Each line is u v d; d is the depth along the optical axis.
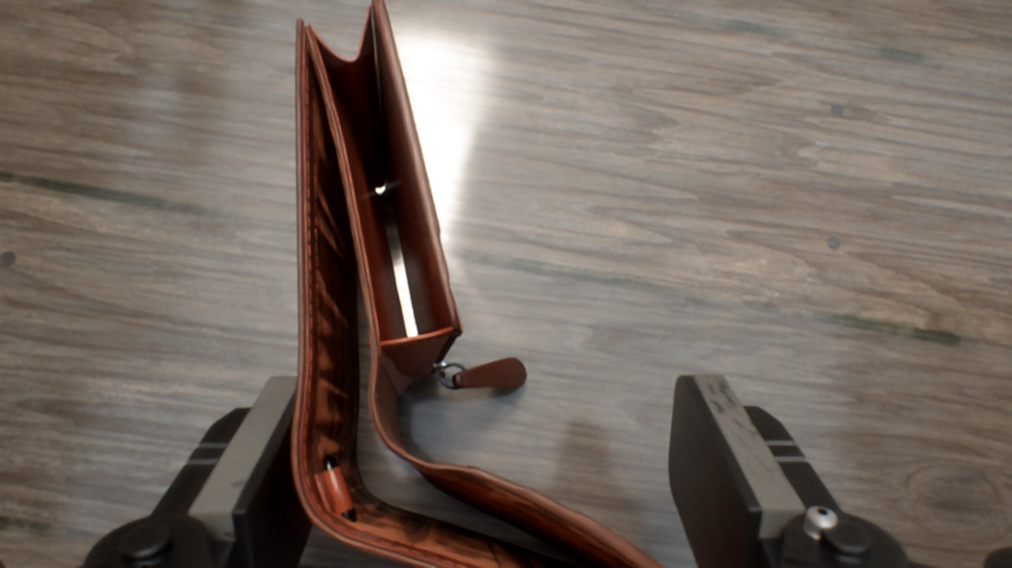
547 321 0.176
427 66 0.188
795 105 0.193
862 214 0.188
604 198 0.184
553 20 0.194
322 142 0.130
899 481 0.173
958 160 0.193
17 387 0.163
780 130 0.192
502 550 0.141
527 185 0.183
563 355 0.174
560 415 0.171
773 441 0.108
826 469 0.173
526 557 0.143
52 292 0.168
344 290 0.150
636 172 0.186
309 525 0.116
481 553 0.125
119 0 0.186
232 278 0.172
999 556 0.078
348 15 0.190
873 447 0.175
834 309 0.182
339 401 0.136
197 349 0.168
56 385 0.164
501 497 0.113
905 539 0.170
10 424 0.161
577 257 0.180
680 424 0.120
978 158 0.194
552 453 0.169
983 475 0.175
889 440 0.175
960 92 0.198
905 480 0.173
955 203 0.191
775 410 0.175
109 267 0.171
